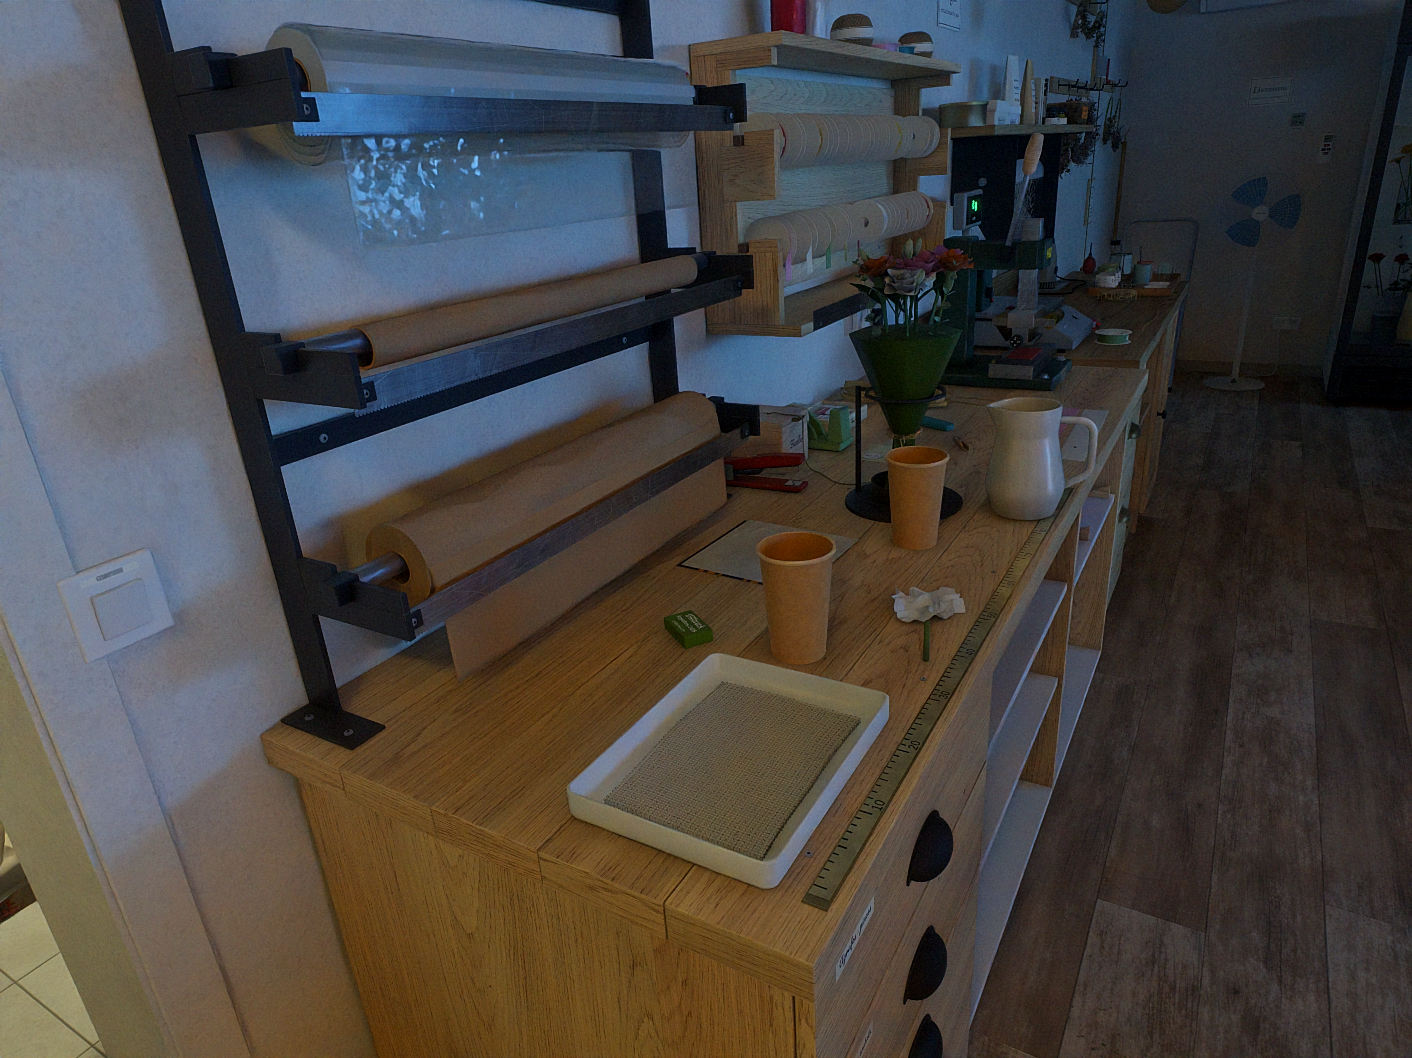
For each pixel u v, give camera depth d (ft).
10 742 2.720
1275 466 13.368
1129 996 5.296
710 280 4.521
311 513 3.220
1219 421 15.607
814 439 5.828
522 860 2.580
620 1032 2.761
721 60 4.725
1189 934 5.677
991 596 3.760
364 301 3.284
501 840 2.599
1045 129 9.053
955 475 5.189
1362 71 15.973
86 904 2.921
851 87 6.541
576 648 3.586
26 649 2.479
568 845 2.535
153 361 2.680
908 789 2.663
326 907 3.531
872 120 6.087
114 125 2.502
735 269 4.429
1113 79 16.274
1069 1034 5.096
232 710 3.064
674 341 4.782
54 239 2.417
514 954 2.922
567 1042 2.949
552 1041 2.998
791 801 2.601
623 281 3.867
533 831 2.599
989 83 9.659
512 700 3.259
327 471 3.252
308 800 3.288
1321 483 12.620
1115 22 15.629
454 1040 3.378
